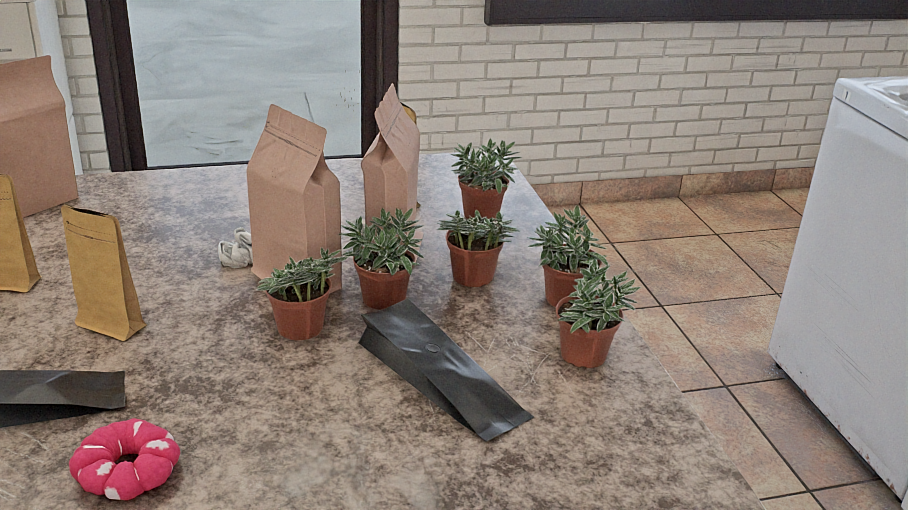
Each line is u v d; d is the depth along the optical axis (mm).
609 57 3406
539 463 1026
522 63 3324
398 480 992
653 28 3383
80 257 1169
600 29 3335
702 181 3774
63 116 1472
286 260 1297
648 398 1139
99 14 2903
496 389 1117
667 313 2993
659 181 3721
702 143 3695
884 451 2255
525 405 1116
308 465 1006
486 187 1491
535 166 3555
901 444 2192
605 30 3342
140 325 1222
